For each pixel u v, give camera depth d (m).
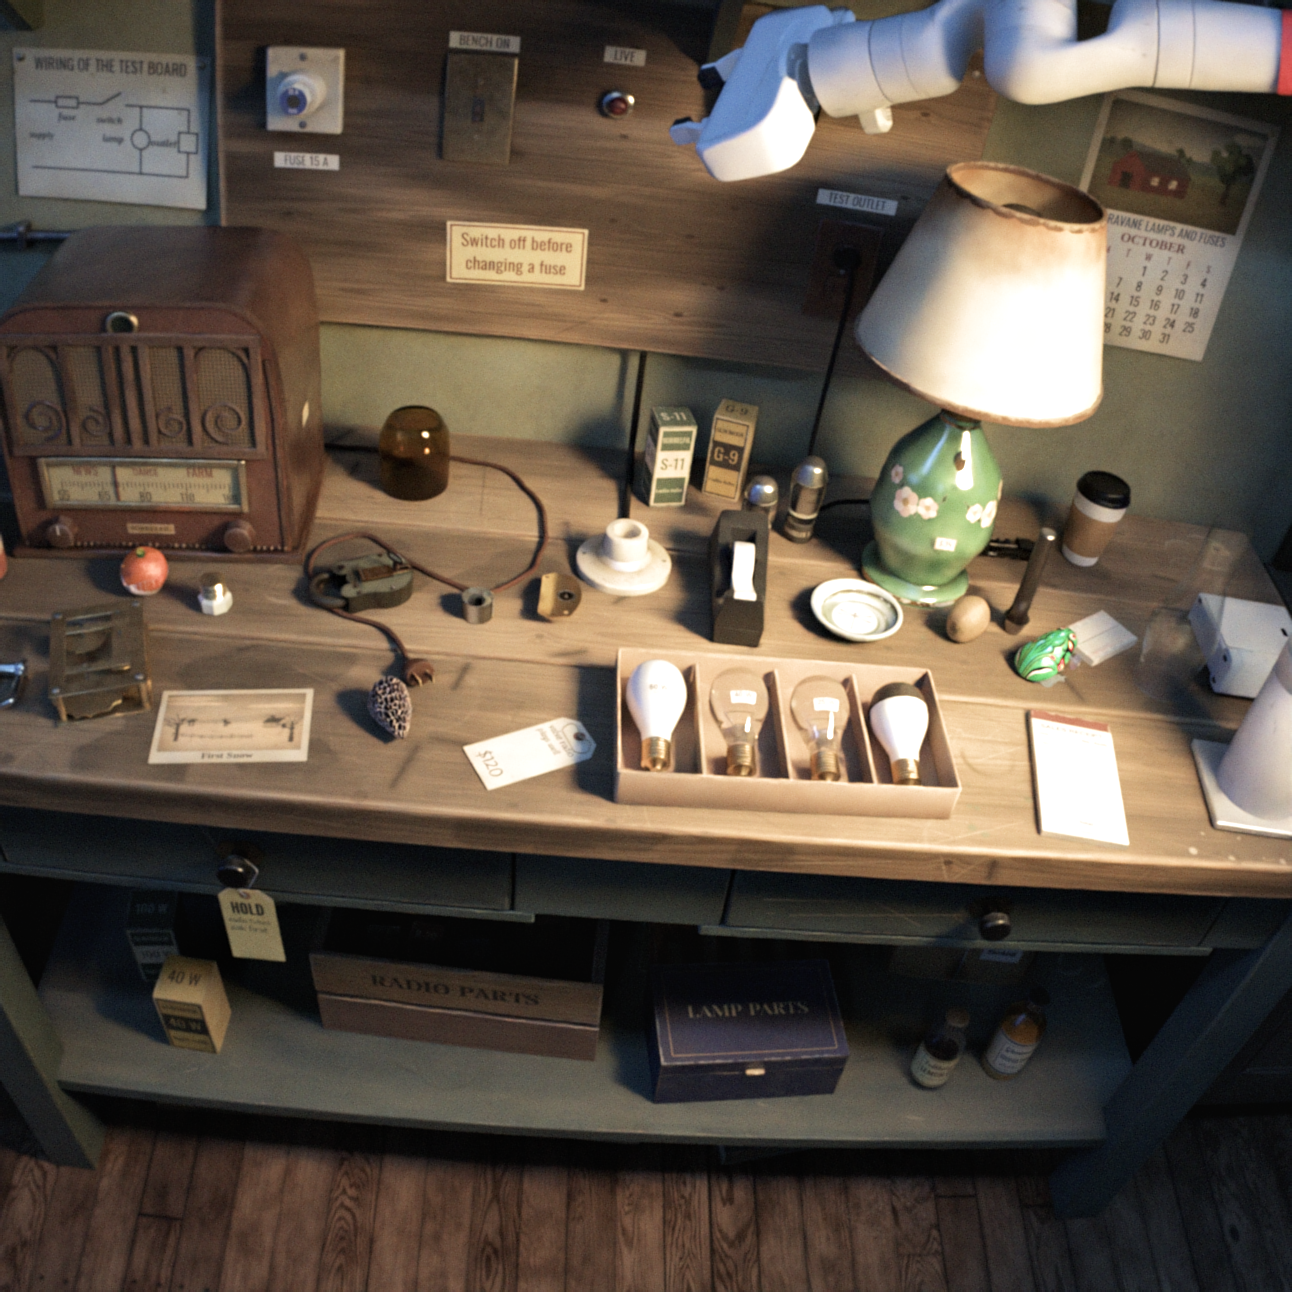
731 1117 1.551
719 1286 1.602
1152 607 1.422
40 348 0.972
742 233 1.250
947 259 1.048
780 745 1.112
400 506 1.288
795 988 1.594
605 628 1.205
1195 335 1.381
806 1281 1.630
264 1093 1.435
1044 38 0.800
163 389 1.031
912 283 1.082
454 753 1.051
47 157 1.107
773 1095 1.578
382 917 1.650
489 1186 1.641
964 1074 1.662
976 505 1.237
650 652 1.136
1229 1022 1.393
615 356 1.365
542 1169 1.677
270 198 1.165
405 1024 1.509
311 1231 1.534
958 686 1.243
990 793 1.141
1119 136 1.210
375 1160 1.631
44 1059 1.339
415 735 1.056
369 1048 1.514
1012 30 0.806
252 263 1.061
